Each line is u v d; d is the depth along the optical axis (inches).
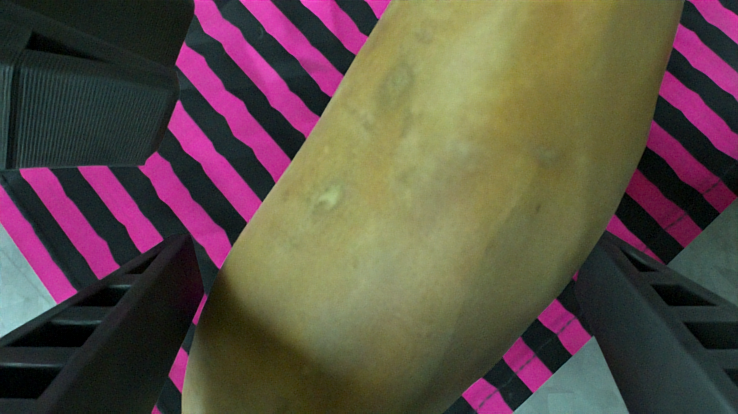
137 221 6.73
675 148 6.48
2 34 2.06
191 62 7.18
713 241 6.24
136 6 2.93
